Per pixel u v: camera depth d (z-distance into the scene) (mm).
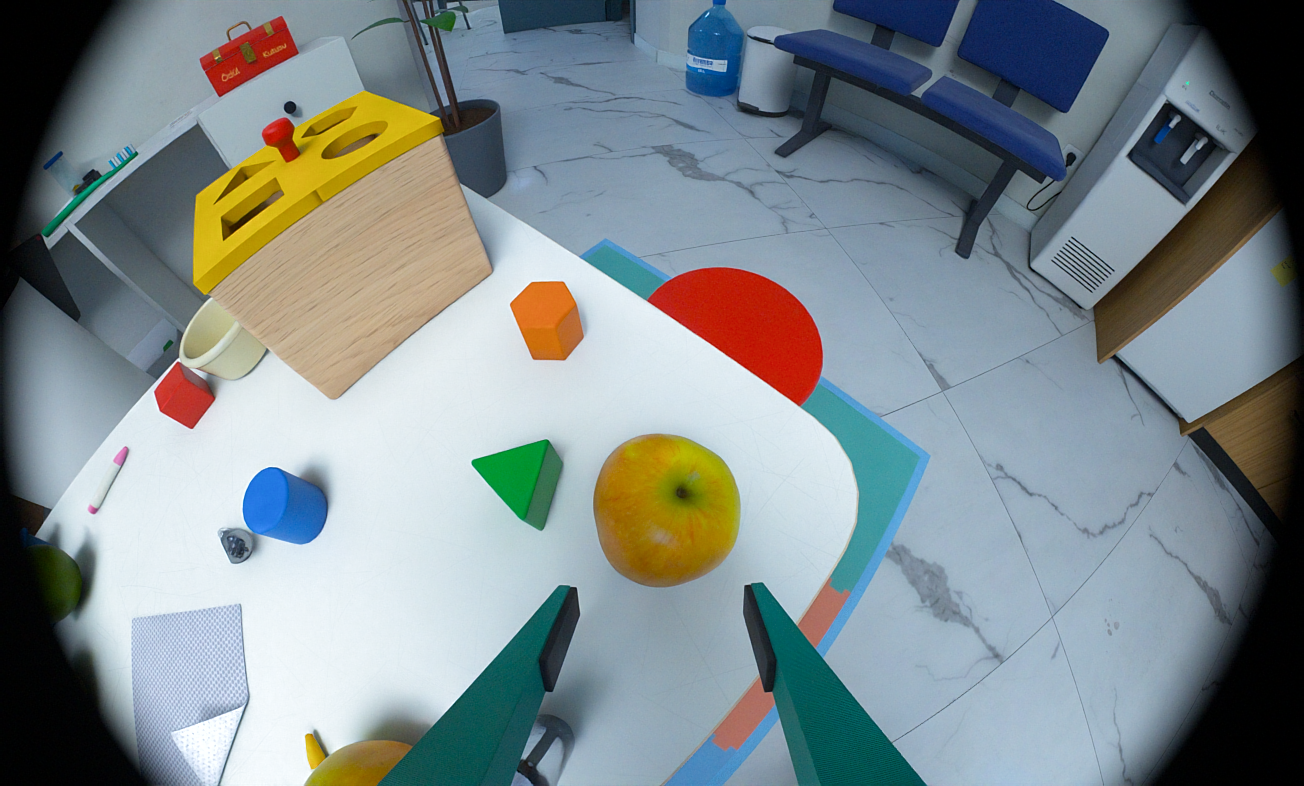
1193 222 550
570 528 202
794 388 488
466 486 212
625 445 165
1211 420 600
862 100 1416
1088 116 792
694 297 565
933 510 675
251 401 235
